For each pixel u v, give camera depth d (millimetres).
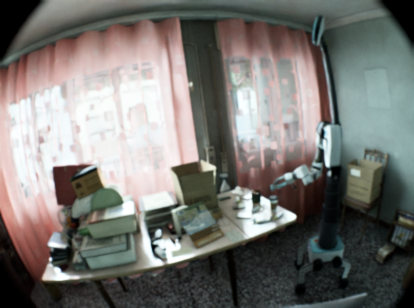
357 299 603
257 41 2013
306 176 1432
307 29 2203
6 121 1293
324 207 1432
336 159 1291
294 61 2259
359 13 1511
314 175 1576
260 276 1831
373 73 1761
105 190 1348
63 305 1369
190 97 2057
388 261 1383
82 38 1418
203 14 1893
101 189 1335
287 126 2354
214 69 2086
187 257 1152
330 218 1399
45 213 1536
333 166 1314
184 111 1863
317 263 1389
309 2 1579
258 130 2119
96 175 1334
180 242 1315
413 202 1491
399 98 1507
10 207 1407
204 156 2210
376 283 1213
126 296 1673
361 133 2192
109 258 1066
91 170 1319
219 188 2329
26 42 1150
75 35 1406
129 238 1236
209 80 2090
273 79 2355
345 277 1380
